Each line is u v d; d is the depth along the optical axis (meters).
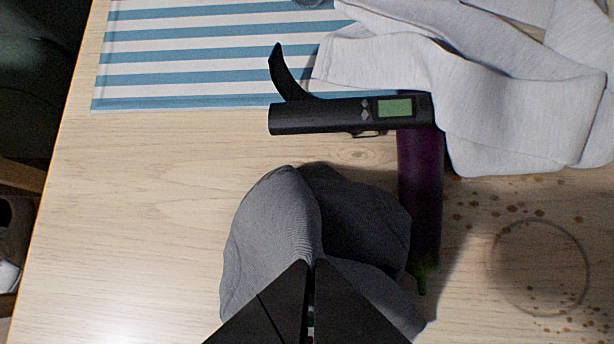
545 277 0.327
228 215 0.370
